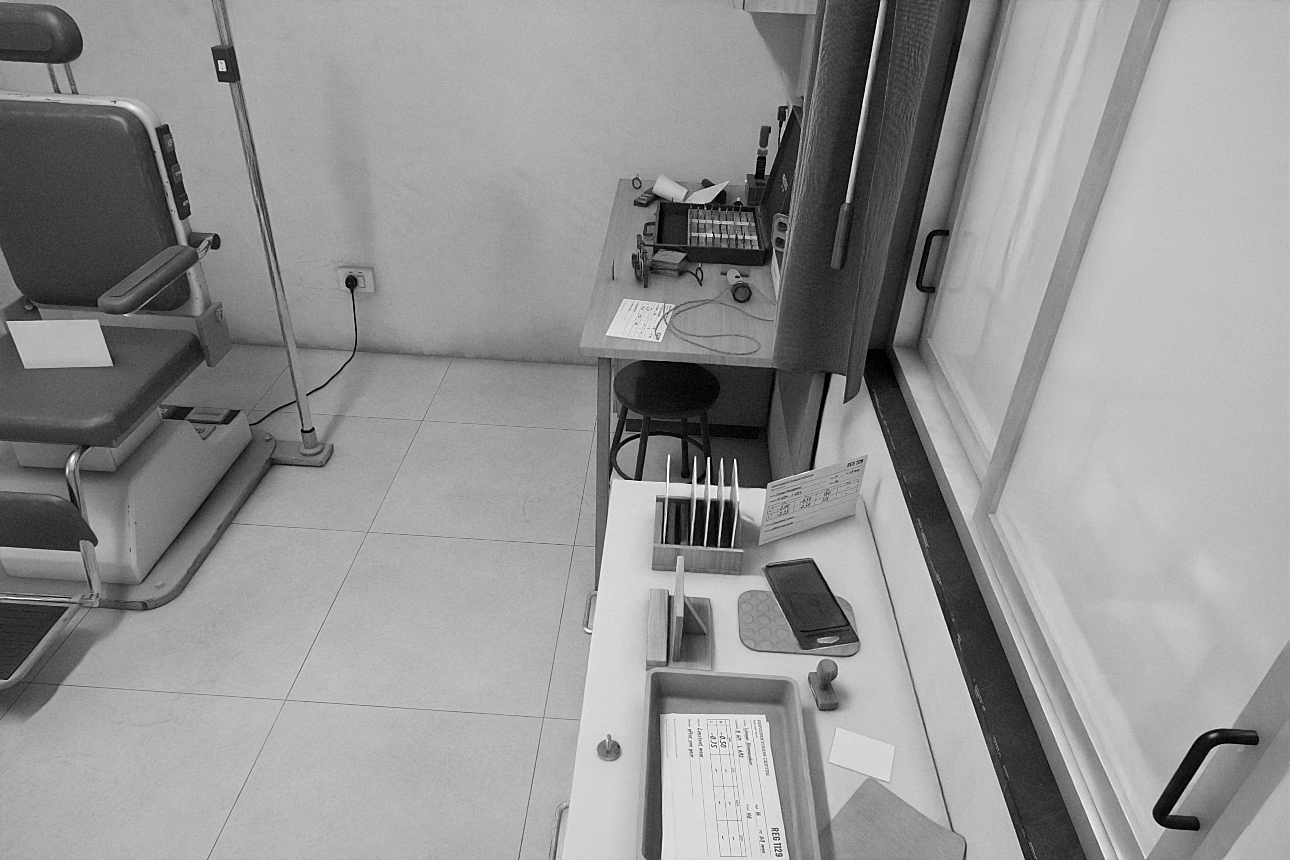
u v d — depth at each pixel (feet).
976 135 4.217
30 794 5.789
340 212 10.068
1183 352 2.303
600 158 9.574
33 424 6.361
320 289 10.627
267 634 7.050
